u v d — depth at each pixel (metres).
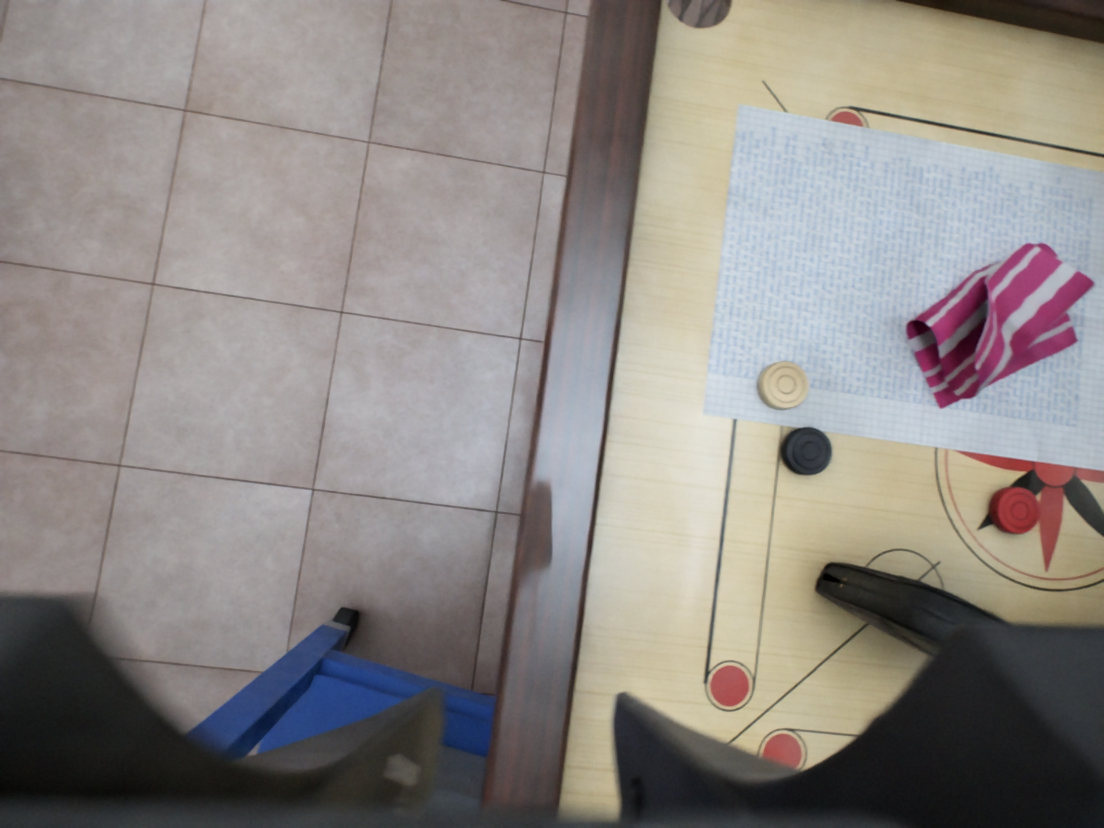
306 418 0.967
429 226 1.004
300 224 0.984
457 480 0.983
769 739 0.361
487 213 1.014
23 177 0.948
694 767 0.075
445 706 0.760
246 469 0.954
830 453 0.366
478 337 1.000
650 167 0.375
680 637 0.359
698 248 0.375
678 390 0.368
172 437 0.946
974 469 0.383
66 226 0.950
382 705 0.742
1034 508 0.377
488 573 0.979
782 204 0.381
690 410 0.368
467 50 1.027
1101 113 0.407
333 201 0.991
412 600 0.966
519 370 1.004
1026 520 0.376
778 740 0.361
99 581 0.924
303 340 0.973
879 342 0.382
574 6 1.050
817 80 0.389
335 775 0.067
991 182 0.396
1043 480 0.387
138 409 0.944
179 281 0.961
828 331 0.379
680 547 0.363
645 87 0.358
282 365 0.968
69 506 0.926
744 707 0.361
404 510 0.973
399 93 1.012
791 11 0.390
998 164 0.397
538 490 0.338
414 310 0.993
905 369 0.383
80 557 0.923
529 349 1.007
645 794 0.099
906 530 0.377
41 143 0.953
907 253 0.387
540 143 1.030
